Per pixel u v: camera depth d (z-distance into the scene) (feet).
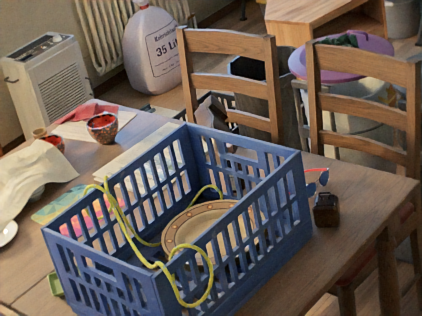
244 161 6.346
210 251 6.157
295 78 10.231
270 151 6.087
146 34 14.096
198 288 5.334
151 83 14.418
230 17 17.230
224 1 17.292
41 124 12.876
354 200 6.579
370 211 6.411
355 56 7.886
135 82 14.594
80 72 13.184
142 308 5.293
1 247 7.002
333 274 5.865
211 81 9.259
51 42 12.890
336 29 12.200
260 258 5.811
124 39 14.300
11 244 7.012
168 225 6.448
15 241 7.040
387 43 9.477
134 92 15.001
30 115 12.975
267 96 8.811
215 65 15.307
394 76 7.617
